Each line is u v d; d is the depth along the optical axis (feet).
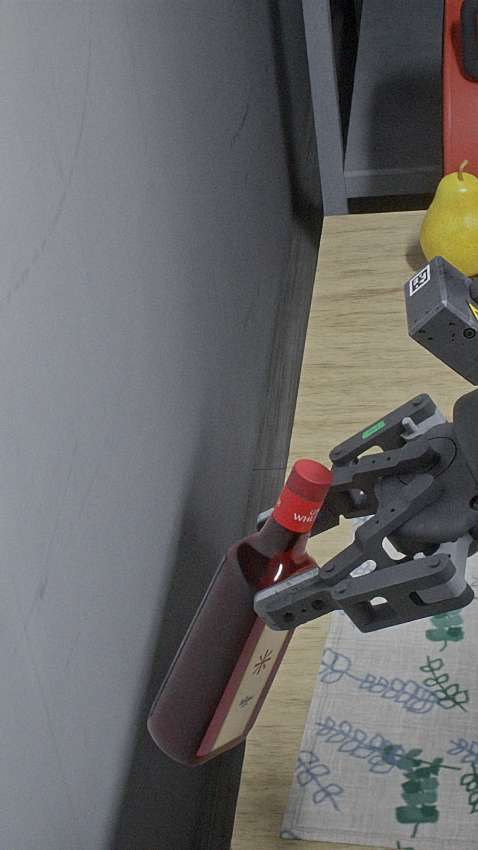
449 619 3.257
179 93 6.687
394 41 10.990
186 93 6.855
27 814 4.043
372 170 9.328
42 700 4.227
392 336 4.224
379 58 10.768
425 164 9.283
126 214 5.546
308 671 3.193
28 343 4.259
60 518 4.494
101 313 5.105
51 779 4.275
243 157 8.492
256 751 3.030
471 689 3.080
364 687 3.128
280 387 8.891
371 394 4.005
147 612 5.571
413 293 2.271
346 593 2.335
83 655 4.672
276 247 9.726
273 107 9.919
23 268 4.247
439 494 2.381
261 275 8.979
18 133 4.262
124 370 5.395
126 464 5.356
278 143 10.089
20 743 4.013
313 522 2.498
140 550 5.507
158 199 6.127
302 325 9.426
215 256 7.413
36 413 4.303
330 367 4.140
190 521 6.463
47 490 4.374
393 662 3.175
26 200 4.307
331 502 2.591
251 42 9.038
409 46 10.871
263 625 2.521
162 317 6.092
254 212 8.817
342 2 14.010
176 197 6.503
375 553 2.389
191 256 6.782
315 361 4.175
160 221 6.145
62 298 4.632
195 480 6.619
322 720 3.068
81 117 4.967
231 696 2.586
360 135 9.758
